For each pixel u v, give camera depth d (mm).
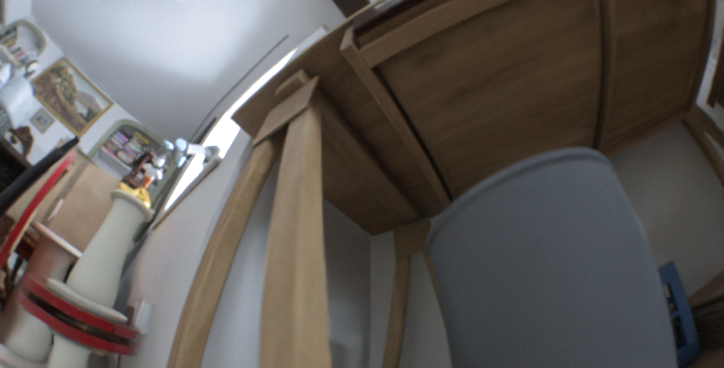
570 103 322
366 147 582
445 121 393
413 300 737
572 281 97
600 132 341
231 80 2049
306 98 356
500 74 309
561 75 285
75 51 1345
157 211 1477
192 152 1100
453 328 169
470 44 281
